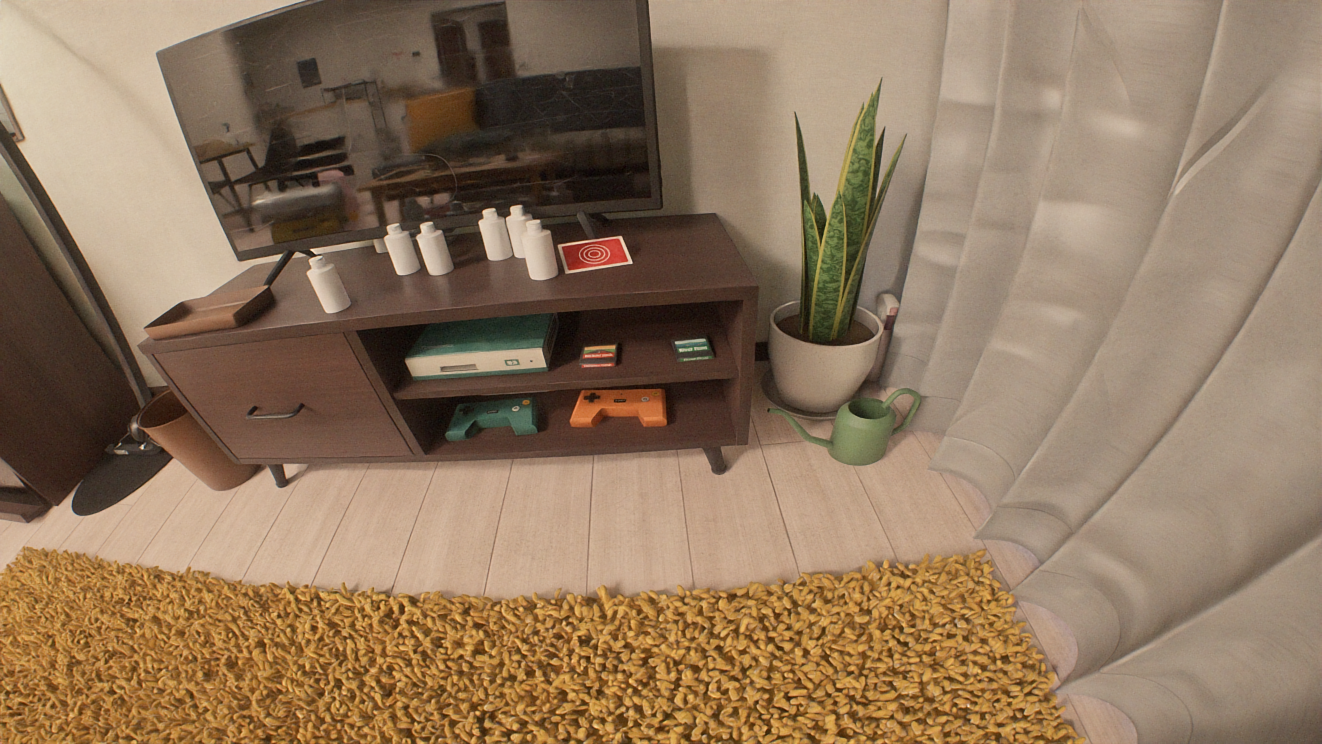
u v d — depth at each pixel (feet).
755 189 2.879
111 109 1.967
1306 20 0.568
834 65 2.379
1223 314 1.089
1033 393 1.998
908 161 2.779
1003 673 1.566
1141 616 1.276
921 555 2.173
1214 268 1.068
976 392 2.195
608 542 2.376
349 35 1.620
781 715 1.530
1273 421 0.889
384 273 2.286
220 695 1.413
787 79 2.434
